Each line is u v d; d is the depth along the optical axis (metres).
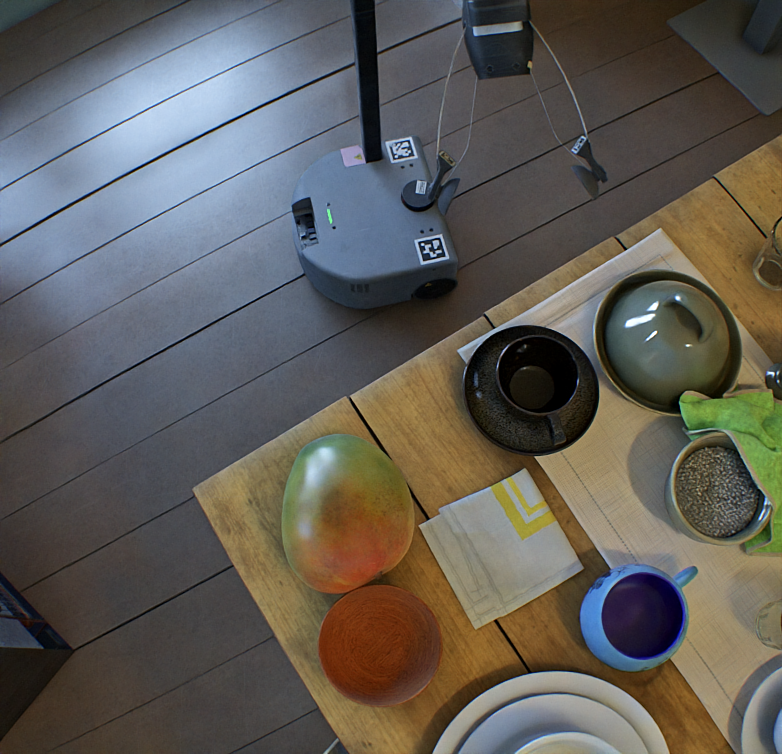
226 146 1.877
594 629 0.702
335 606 0.722
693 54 1.954
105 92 1.961
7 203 1.849
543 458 0.817
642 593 0.759
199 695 1.439
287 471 0.822
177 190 1.837
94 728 1.415
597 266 0.894
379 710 0.734
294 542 0.704
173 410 1.644
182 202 1.825
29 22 2.083
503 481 0.803
